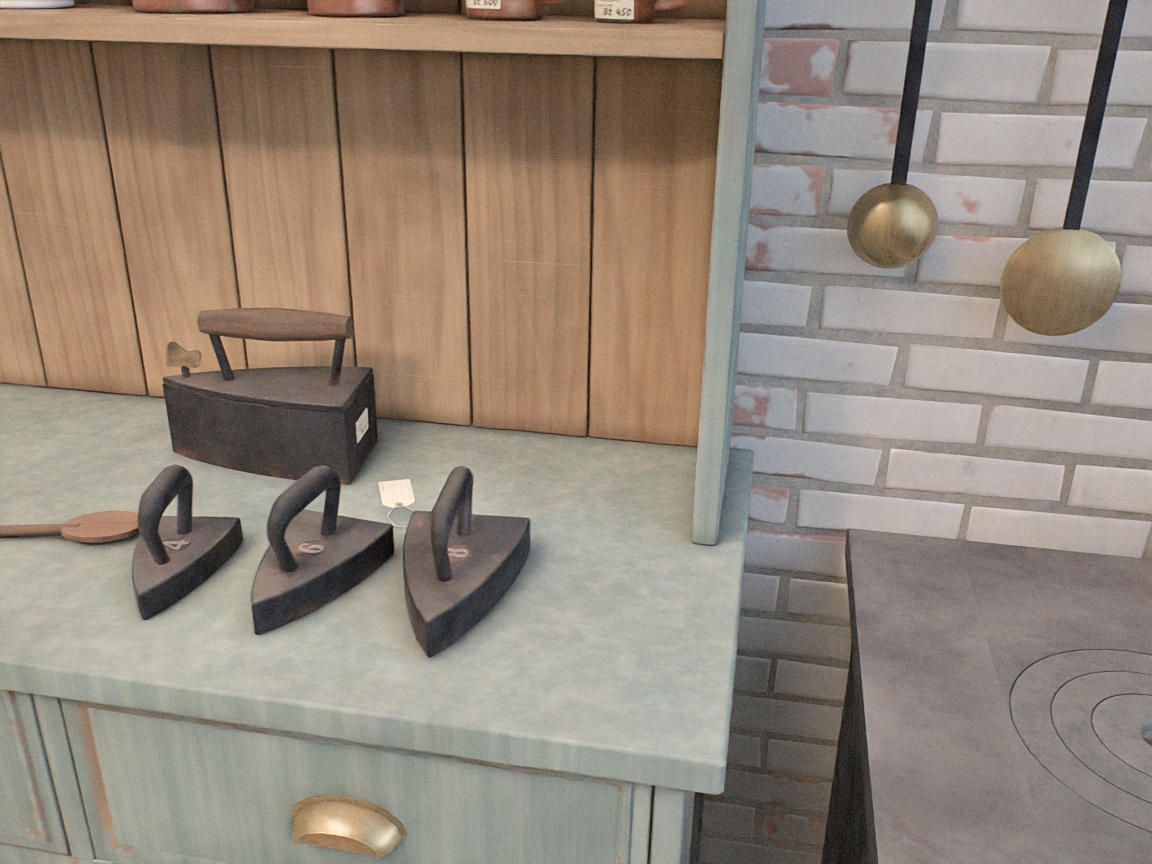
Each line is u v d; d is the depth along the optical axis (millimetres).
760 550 1150
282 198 1073
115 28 832
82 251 1142
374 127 1025
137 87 1056
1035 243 921
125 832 833
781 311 1041
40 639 772
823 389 1067
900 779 764
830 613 1166
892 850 702
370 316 1107
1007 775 770
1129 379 1003
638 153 987
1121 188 937
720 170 782
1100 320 986
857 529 1105
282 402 984
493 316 1080
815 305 1034
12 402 1182
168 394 1040
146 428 1122
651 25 810
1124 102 909
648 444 1103
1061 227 916
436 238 1059
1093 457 1042
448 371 1115
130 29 830
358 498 982
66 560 874
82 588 835
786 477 1113
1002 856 699
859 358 1045
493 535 856
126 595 827
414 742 705
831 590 1154
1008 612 966
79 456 1056
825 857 1227
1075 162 936
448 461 1058
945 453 1069
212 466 1040
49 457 1053
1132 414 1018
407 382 1130
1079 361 1005
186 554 837
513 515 956
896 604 975
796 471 1106
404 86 1004
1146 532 1059
